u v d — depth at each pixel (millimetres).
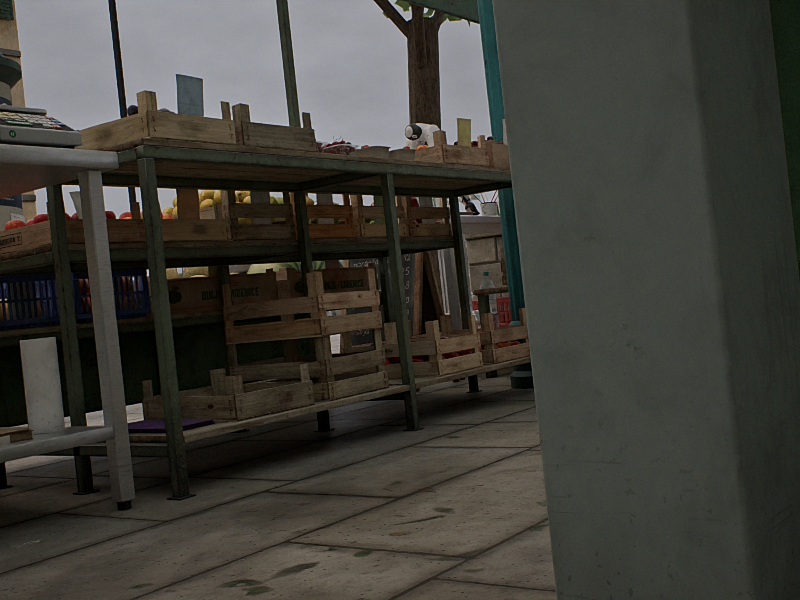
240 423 2541
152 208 2373
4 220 7477
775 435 953
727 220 896
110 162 2311
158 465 2976
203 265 3536
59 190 2611
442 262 5955
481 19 4146
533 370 984
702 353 880
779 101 1069
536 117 965
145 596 1546
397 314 3149
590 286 941
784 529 949
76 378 2602
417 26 10182
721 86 916
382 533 1797
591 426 949
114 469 2299
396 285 3145
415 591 1421
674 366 896
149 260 2379
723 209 890
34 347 2274
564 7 940
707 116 877
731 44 952
